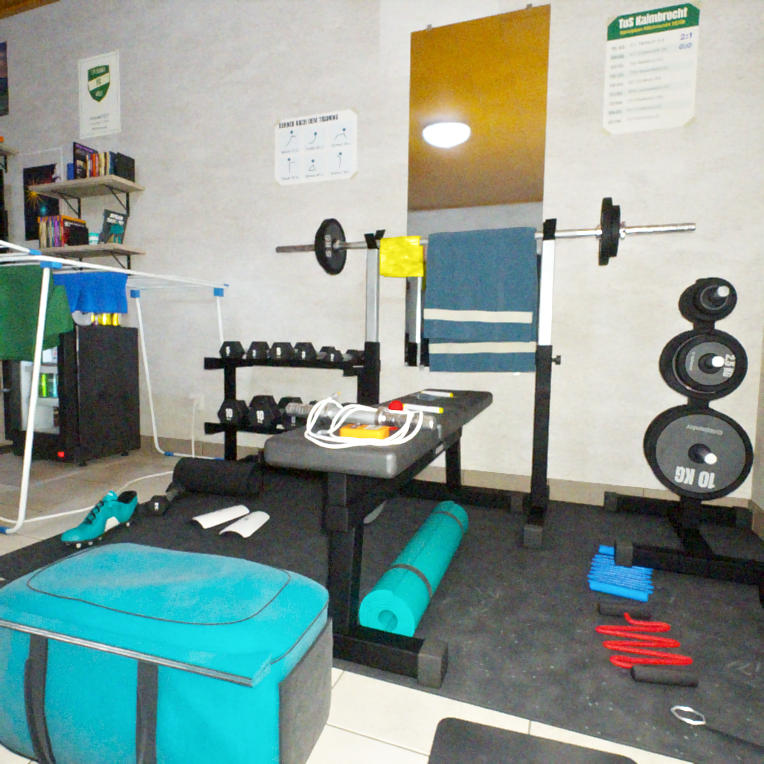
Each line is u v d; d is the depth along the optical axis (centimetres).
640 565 138.6
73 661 67.7
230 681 59.7
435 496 195.8
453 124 204.8
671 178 179.7
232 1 237.5
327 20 221.4
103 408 246.8
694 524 155.4
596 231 162.0
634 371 188.2
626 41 181.6
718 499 180.6
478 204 203.4
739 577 130.5
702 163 176.1
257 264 242.4
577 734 80.7
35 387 157.5
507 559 144.4
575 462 197.7
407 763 74.6
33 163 290.8
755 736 78.3
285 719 64.4
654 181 181.6
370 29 214.9
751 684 92.3
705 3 172.6
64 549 145.9
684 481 151.5
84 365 236.1
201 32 244.7
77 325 232.1
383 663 93.6
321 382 234.6
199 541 153.5
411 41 208.5
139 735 64.1
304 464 91.0
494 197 201.1
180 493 191.5
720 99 173.0
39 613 70.3
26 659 66.9
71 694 67.8
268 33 232.0
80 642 66.0
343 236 203.1
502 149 198.7
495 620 112.5
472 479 211.7
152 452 272.6
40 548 146.3
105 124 269.6
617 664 96.9
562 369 197.0
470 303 177.3
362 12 215.6
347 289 226.8
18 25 287.7
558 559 145.0
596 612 116.5
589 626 110.7
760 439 171.2
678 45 176.1
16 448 247.3
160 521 169.6
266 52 233.0
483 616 114.1
